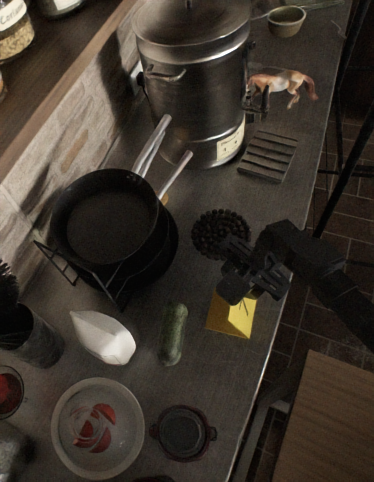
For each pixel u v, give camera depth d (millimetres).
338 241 1633
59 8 416
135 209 798
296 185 901
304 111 1024
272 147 975
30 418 784
